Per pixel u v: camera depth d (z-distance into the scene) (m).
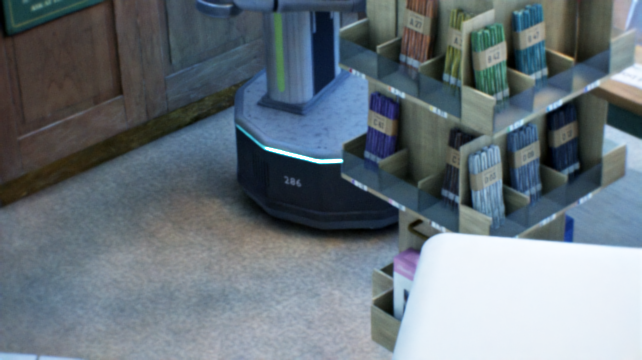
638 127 3.057
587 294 2.204
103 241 3.951
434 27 2.606
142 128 4.337
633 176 3.732
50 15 3.922
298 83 3.937
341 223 3.896
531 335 2.126
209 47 4.360
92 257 3.889
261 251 3.891
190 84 4.359
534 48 2.577
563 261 2.277
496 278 2.245
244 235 3.956
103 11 4.053
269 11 3.115
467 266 2.274
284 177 3.871
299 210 3.894
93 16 4.037
